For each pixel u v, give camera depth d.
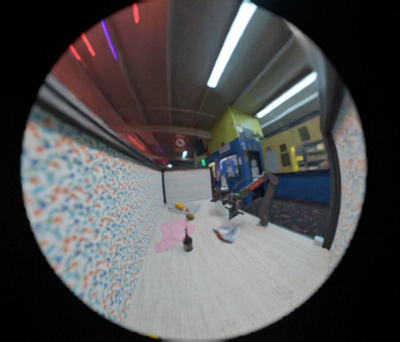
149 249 0.310
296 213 0.958
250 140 2.684
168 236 0.436
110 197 0.173
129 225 0.235
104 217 0.131
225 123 3.120
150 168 0.644
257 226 0.410
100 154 0.146
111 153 0.193
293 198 1.556
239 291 0.090
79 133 0.076
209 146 5.050
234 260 0.223
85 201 0.088
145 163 0.505
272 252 0.185
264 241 0.268
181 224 0.587
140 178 0.428
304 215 0.769
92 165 0.119
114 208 0.180
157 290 0.107
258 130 2.996
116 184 0.212
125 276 0.097
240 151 2.489
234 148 2.794
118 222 0.180
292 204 1.330
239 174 2.609
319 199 0.774
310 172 1.091
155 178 0.792
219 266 0.210
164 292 0.105
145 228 0.367
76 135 0.070
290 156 1.673
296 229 0.628
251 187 0.475
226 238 0.359
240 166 2.561
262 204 0.424
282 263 0.115
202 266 0.222
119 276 0.080
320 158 1.136
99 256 0.068
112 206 0.174
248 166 2.455
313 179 1.000
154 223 0.541
